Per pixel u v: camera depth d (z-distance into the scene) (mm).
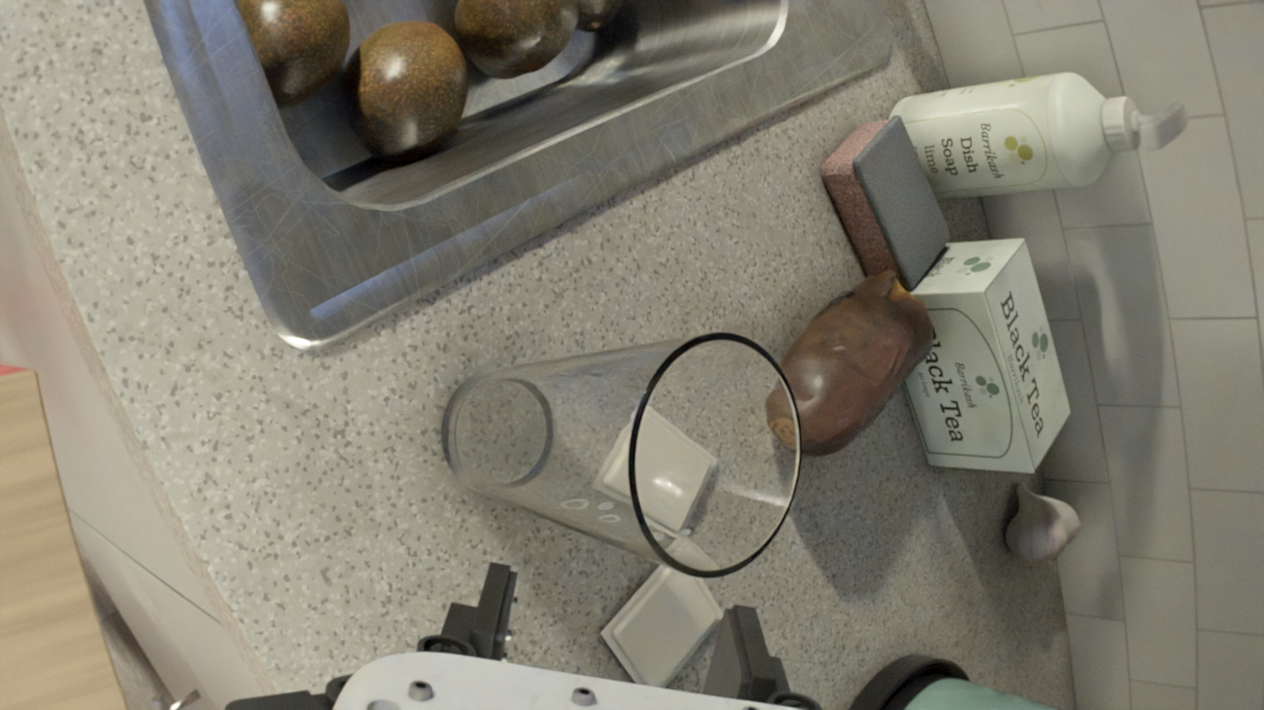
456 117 569
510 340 481
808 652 629
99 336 354
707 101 564
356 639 426
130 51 358
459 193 459
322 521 417
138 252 364
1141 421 748
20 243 543
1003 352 621
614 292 522
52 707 376
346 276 422
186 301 378
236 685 667
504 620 220
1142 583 809
